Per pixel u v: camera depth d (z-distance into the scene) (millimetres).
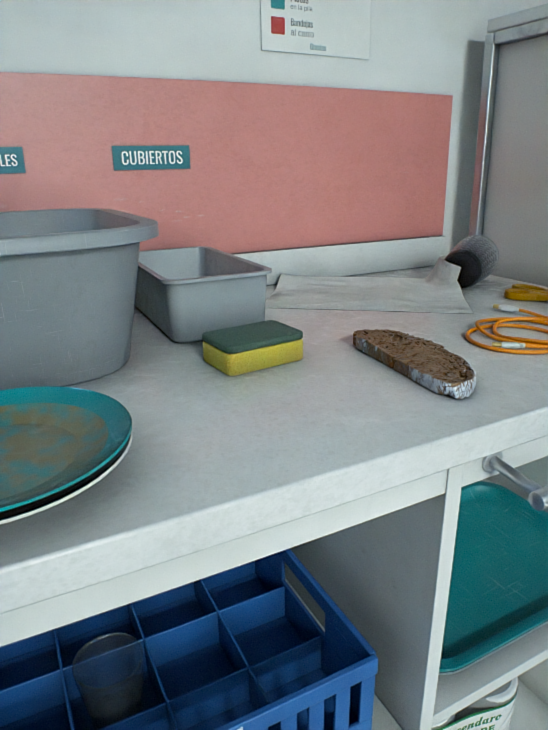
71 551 308
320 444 420
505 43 964
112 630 746
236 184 912
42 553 304
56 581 308
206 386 535
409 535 544
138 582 366
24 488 343
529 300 842
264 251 963
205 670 684
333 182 994
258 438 431
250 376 558
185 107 840
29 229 753
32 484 347
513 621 741
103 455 359
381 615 616
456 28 1026
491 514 976
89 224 757
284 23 874
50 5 726
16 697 609
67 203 803
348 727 584
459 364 544
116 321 548
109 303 531
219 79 856
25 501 302
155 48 802
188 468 389
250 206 934
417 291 905
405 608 571
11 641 336
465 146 1115
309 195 979
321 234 1013
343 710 568
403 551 558
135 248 544
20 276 476
